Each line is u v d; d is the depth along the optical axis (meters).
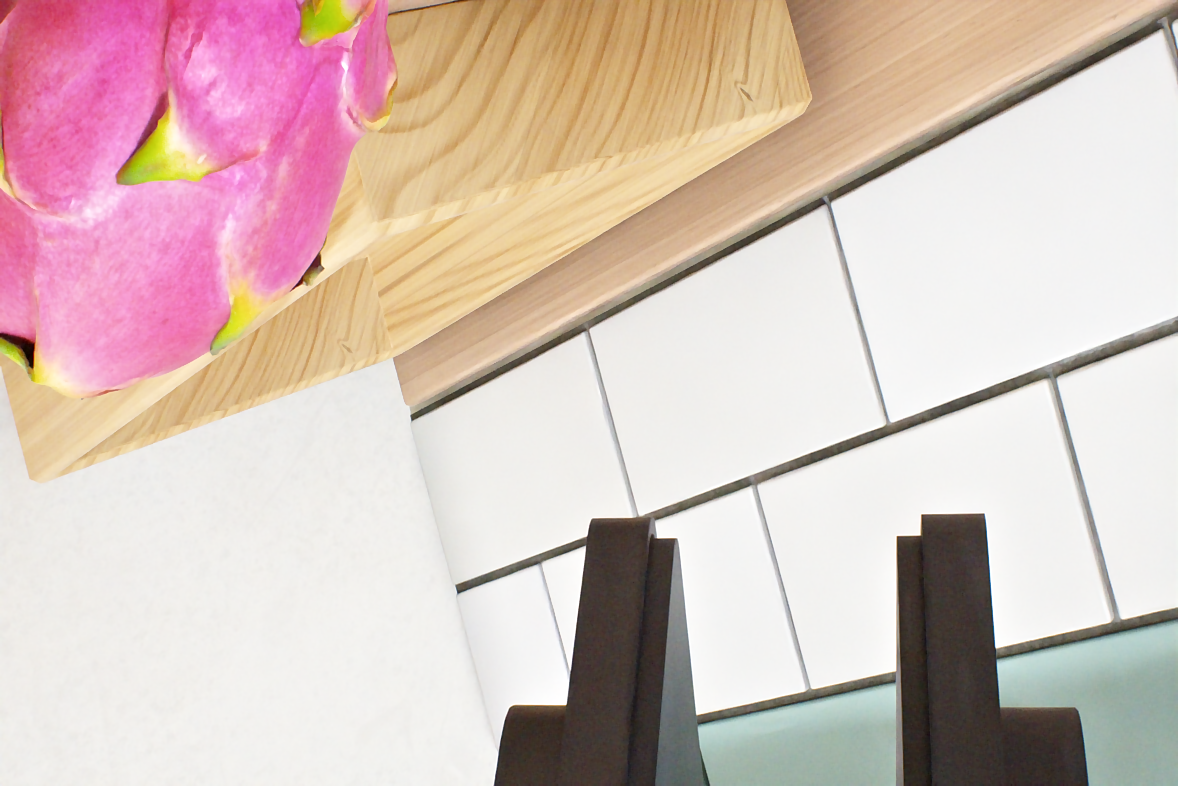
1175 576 0.546
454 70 0.482
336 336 0.778
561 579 0.781
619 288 0.699
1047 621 0.586
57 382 0.286
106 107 0.258
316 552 0.803
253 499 0.786
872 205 0.609
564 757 0.116
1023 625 0.594
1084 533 0.568
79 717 0.709
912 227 0.598
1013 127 0.560
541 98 0.501
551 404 0.763
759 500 0.683
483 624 0.834
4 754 0.685
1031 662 0.594
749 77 0.562
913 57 0.570
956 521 0.125
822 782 0.681
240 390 0.741
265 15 0.258
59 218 0.264
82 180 0.261
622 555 0.128
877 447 0.628
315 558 0.802
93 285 0.270
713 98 0.549
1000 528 0.593
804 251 0.638
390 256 0.784
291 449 0.805
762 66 0.568
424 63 0.475
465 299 0.745
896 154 0.604
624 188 0.652
